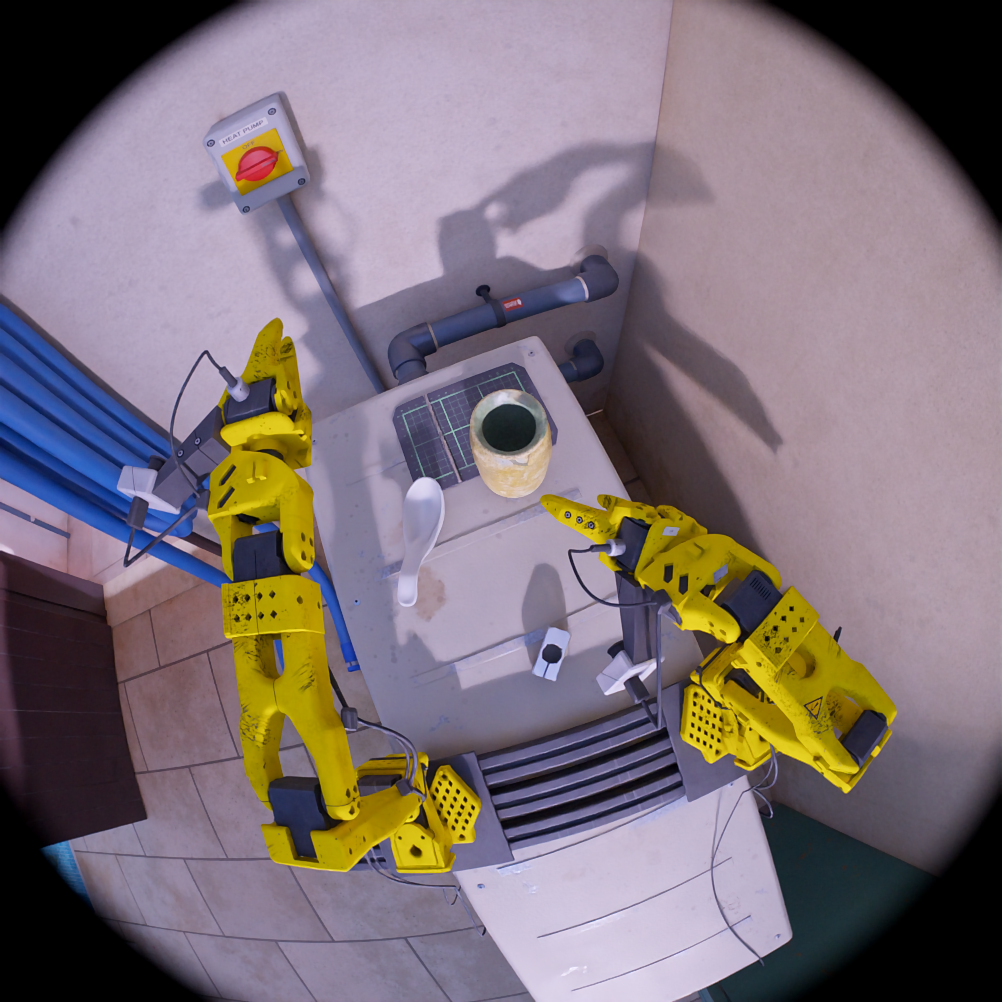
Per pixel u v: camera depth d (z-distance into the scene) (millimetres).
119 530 643
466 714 445
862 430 466
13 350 298
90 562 1481
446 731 440
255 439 233
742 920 316
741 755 327
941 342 274
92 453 479
